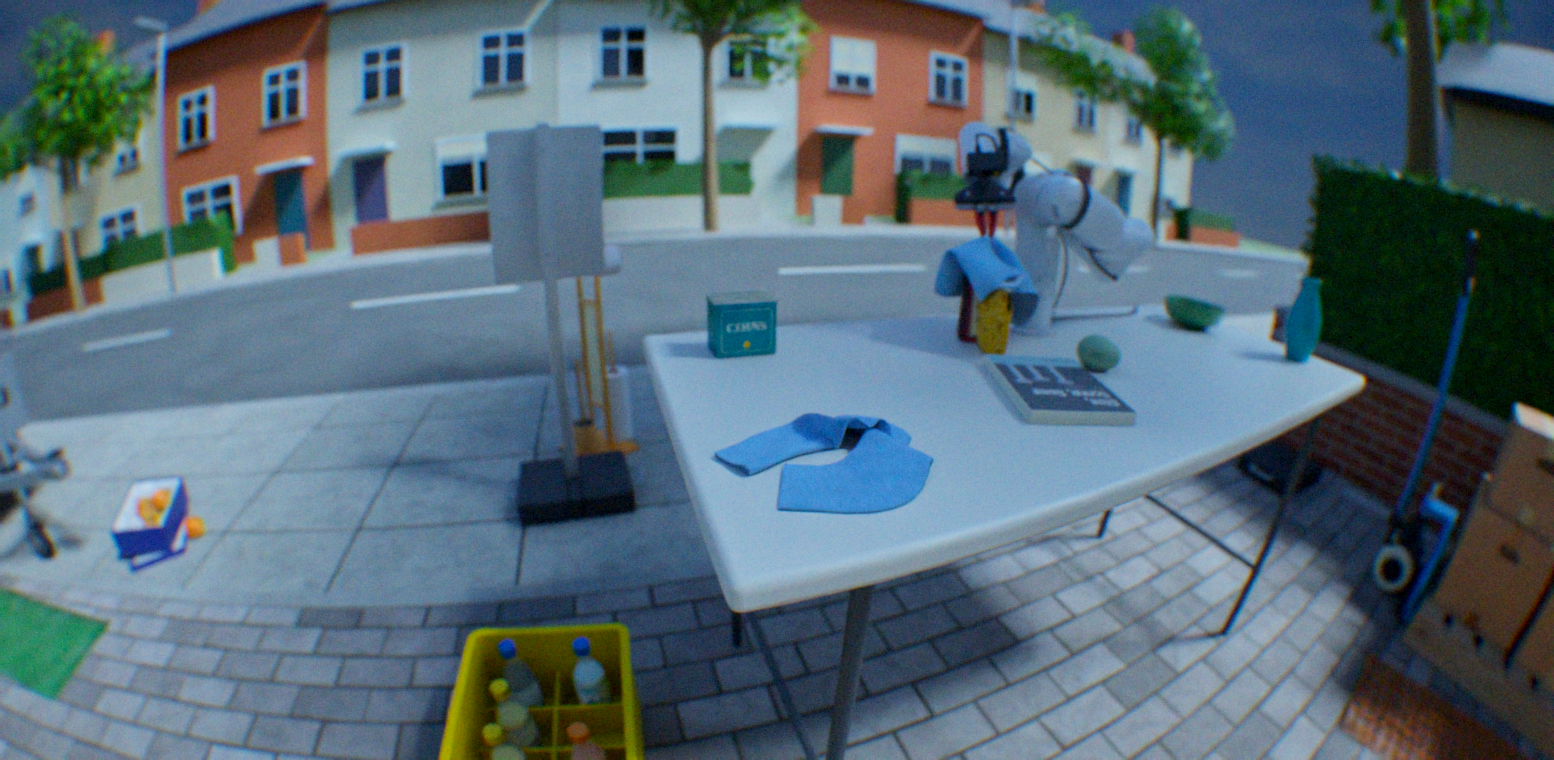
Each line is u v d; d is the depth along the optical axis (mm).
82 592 810
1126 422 630
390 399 2535
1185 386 763
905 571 434
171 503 1222
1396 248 1389
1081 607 1259
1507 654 444
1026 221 993
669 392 741
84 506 1184
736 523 463
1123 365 861
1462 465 1022
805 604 1352
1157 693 943
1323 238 1781
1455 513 786
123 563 1013
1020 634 1200
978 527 453
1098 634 1158
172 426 2004
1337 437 1686
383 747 807
